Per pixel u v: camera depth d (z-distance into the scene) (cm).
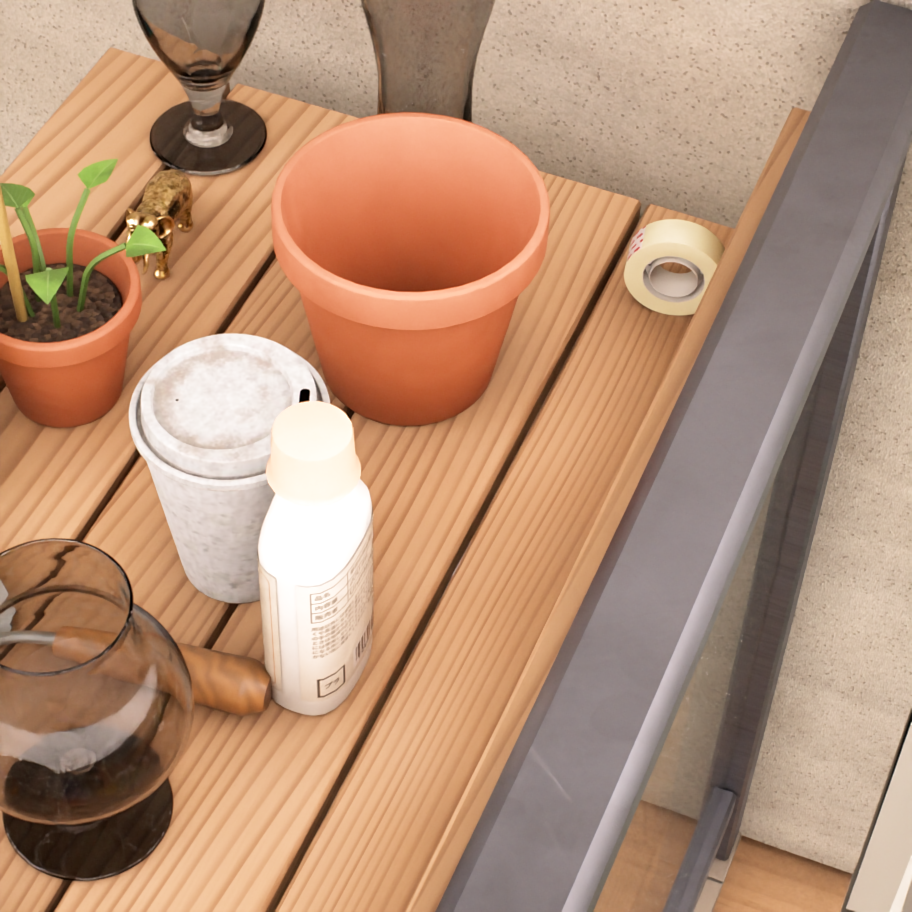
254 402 98.0
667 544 89.6
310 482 89.5
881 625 153.4
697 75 124.7
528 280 105.9
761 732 164.1
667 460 92.7
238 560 101.3
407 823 96.9
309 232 110.8
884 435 139.7
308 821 96.8
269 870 95.0
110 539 107.2
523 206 109.3
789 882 178.4
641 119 128.8
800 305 99.3
